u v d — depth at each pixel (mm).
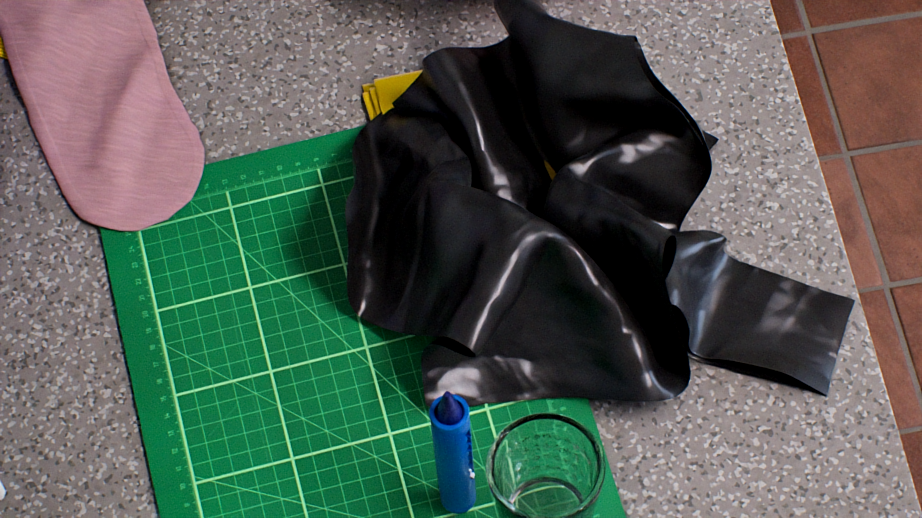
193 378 1109
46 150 1181
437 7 1221
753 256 1135
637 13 1214
